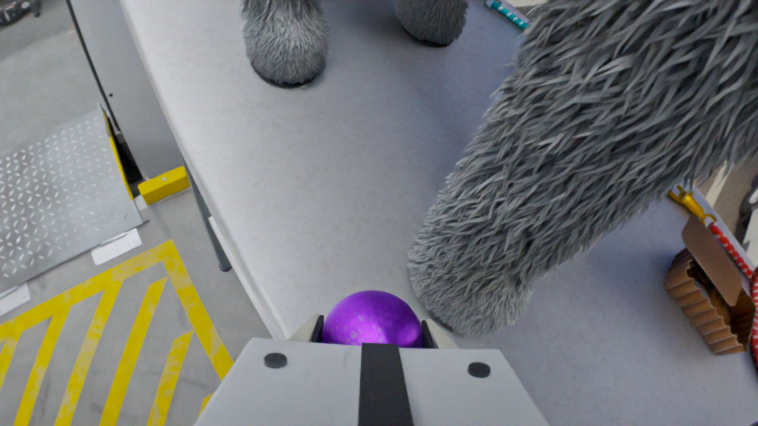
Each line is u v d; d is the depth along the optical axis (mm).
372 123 301
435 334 149
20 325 779
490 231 156
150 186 1015
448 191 177
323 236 243
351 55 339
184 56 297
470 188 155
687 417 227
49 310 824
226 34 322
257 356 96
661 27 68
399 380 85
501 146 136
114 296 895
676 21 66
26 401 694
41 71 1199
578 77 88
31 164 1000
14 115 1076
